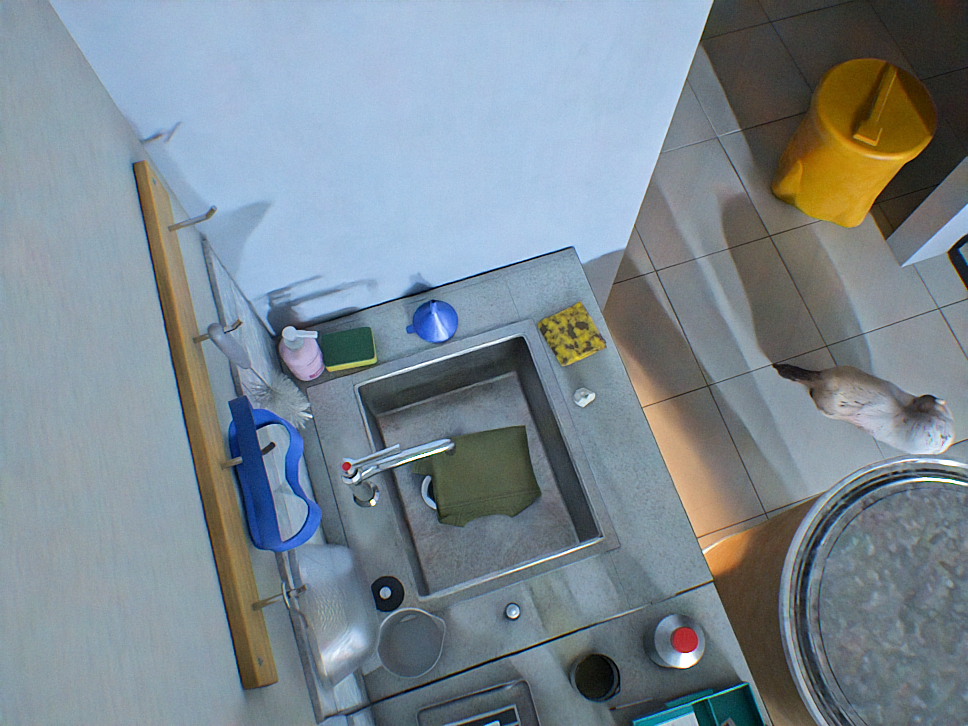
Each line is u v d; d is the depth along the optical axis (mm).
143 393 665
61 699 386
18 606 374
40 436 453
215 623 664
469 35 961
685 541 1387
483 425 1633
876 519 1359
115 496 536
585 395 1470
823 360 2429
